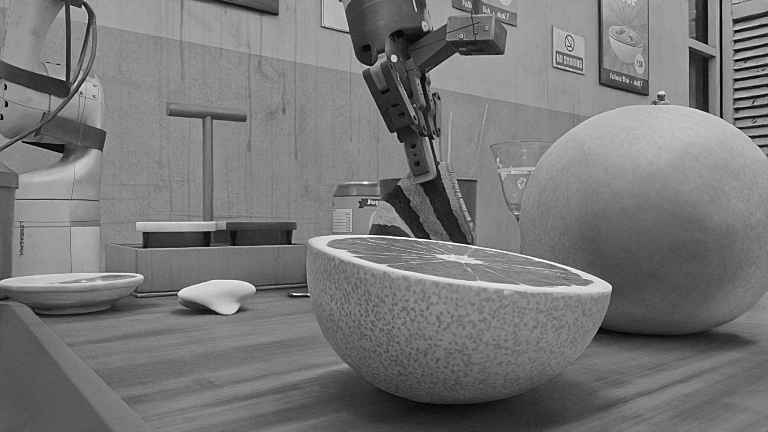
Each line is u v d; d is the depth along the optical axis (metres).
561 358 0.195
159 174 1.306
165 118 1.315
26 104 0.680
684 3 2.846
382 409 0.217
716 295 0.316
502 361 0.186
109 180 1.243
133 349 0.320
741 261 0.311
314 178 1.554
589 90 2.344
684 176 0.311
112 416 0.139
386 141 1.705
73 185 0.710
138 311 0.456
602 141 0.338
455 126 1.879
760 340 0.337
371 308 0.187
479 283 0.181
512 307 0.179
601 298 0.195
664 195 0.310
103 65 1.236
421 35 0.558
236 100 1.419
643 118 0.339
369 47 0.565
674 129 0.327
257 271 0.589
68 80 0.687
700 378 0.257
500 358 0.185
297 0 1.524
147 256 0.537
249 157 1.440
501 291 0.178
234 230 0.609
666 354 0.303
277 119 1.487
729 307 0.324
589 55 2.345
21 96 0.677
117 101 1.253
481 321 0.179
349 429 0.196
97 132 0.728
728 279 0.313
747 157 0.322
